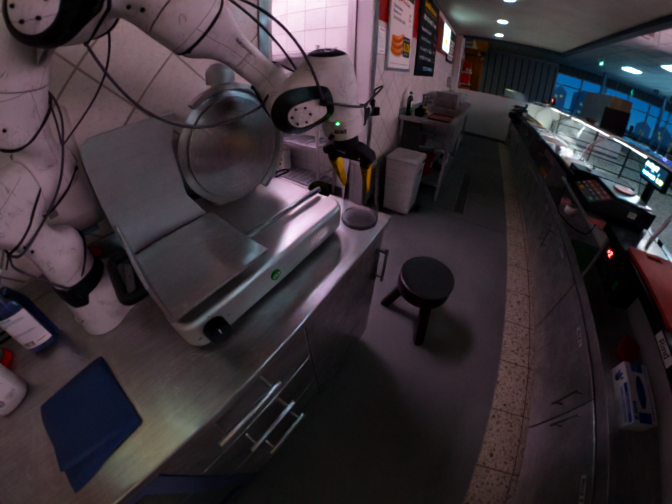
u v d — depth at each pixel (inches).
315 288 20.01
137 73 18.59
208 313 13.08
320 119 15.82
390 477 21.58
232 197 23.39
